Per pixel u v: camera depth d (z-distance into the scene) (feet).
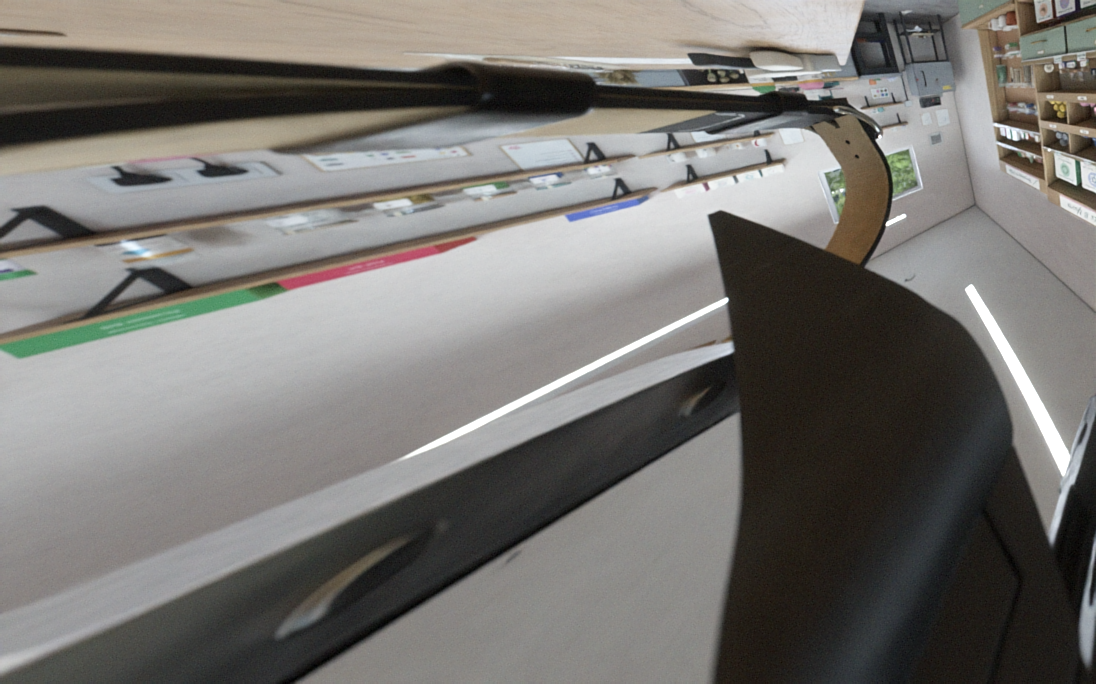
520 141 7.098
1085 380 6.545
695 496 6.334
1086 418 0.201
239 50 1.318
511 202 7.154
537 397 6.148
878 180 0.312
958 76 12.488
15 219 5.842
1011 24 6.457
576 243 7.594
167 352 6.315
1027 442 5.775
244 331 6.466
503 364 7.497
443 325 7.108
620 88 0.171
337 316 6.702
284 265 6.469
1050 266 9.687
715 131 0.239
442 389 7.261
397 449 7.219
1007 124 8.661
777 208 9.502
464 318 7.184
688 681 4.886
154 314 5.975
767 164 8.877
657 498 6.500
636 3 0.718
